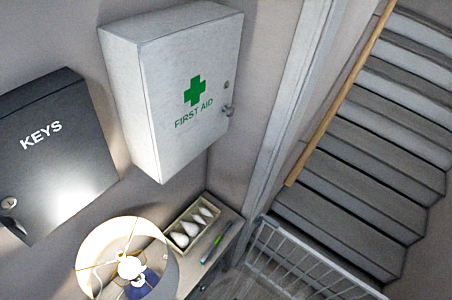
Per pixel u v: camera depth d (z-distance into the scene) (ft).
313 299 5.330
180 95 1.651
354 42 3.749
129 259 2.041
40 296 2.029
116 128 1.884
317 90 3.002
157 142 1.710
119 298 2.833
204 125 2.151
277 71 2.127
